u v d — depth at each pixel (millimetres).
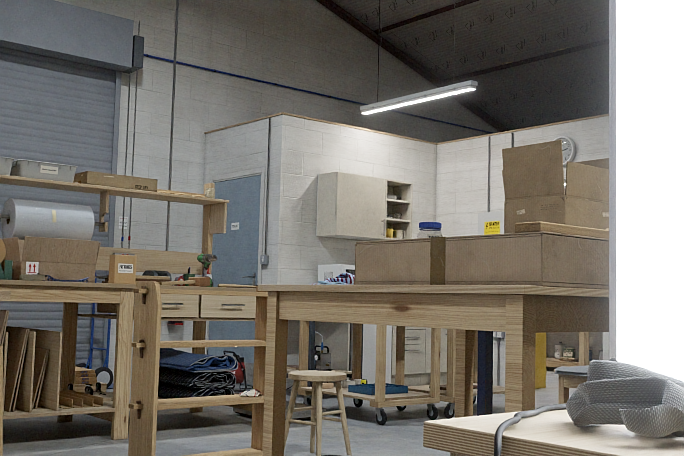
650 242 1028
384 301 2090
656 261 1021
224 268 8586
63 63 8073
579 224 2333
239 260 8387
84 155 8144
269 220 8040
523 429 851
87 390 5342
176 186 8815
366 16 10445
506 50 10353
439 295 1951
